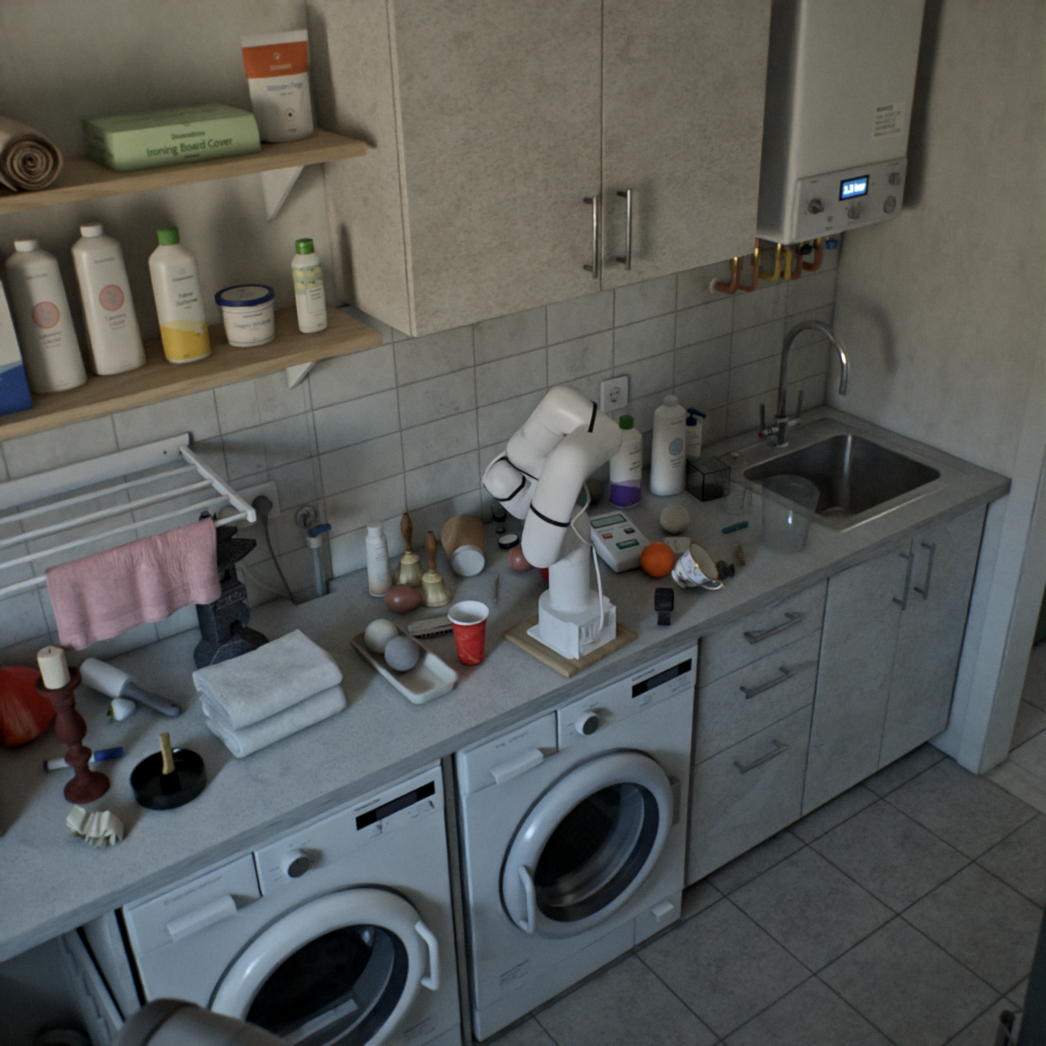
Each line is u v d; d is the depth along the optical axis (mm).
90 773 1958
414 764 2044
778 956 2741
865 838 3074
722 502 2836
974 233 2793
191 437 2239
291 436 2368
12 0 1791
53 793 1966
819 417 3274
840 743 2991
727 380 3076
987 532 3019
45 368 1876
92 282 1890
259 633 2344
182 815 1911
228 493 2036
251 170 1861
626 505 2811
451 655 2295
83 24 1863
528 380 2678
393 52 1861
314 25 2052
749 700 2670
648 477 2967
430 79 1908
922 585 2933
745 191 2422
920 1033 2544
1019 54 2567
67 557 2183
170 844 1852
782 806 2939
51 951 2359
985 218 2757
